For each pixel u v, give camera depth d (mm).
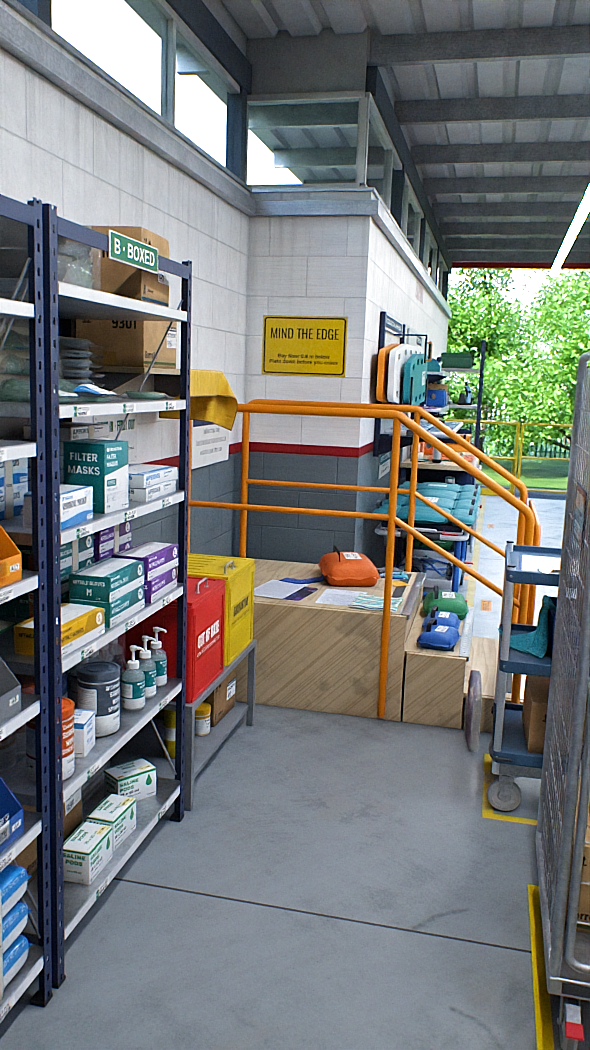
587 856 2136
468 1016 2151
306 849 2888
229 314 4704
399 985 2253
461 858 2868
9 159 2555
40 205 1844
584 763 1913
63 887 2185
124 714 2649
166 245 2684
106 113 3064
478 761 3612
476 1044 2061
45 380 1945
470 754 3678
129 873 2713
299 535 5154
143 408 2460
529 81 5356
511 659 3160
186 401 2794
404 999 2202
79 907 2305
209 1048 2019
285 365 5012
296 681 4092
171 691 2863
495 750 3124
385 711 4013
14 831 1954
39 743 2058
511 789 3176
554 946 1992
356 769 3497
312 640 4042
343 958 2350
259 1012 2139
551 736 2545
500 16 4430
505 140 6784
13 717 1897
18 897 2008
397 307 6290
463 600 4598
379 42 4730
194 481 4347
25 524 2084
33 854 2407
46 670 2017
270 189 4865
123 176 3307
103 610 2322
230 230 4617
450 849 2921
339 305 4891
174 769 3046
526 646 3309
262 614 4079
